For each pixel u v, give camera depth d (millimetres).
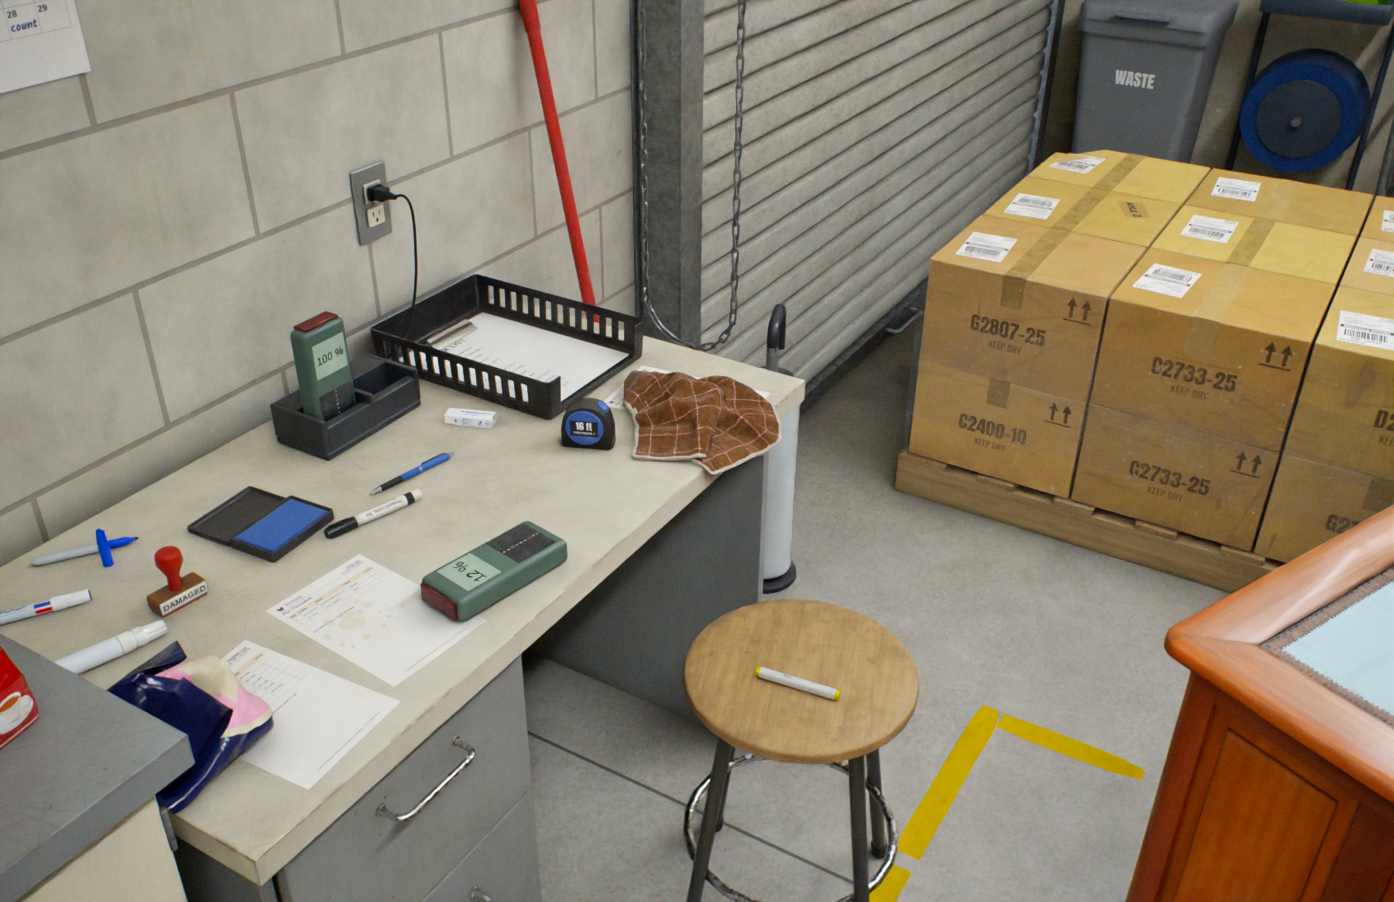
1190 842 1495
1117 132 4347
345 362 1724
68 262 1501
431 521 1603
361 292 1941
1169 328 2560
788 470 2590
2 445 1494
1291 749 1326
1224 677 1342
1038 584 2758
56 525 1588
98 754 1055
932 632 2614
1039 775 2271
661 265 2592
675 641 2306
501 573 1453
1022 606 2691
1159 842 1529
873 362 3667
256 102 1672
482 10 1999
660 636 2322
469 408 1855
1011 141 4404
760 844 2130
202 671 1245
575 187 2352
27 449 1524
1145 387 2643
